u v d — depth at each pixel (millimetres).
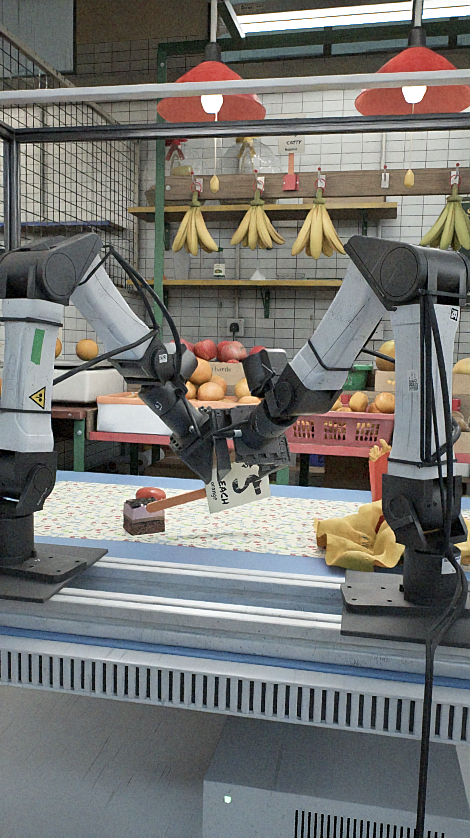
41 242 902
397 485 764
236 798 1060
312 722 684
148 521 1188
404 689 676
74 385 1940
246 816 1060
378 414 1697
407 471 751
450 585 743
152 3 3381
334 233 2075
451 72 1287
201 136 1598
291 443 1754
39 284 834
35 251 854
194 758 1329
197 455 1153
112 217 3537
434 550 744
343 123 1522
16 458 838
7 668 747
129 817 1158
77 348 2046
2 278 860
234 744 1168
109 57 3458
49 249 912
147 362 1040
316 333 881
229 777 1078
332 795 1041
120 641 760
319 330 876
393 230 3226
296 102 3270
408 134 3169
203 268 3454
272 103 3296
